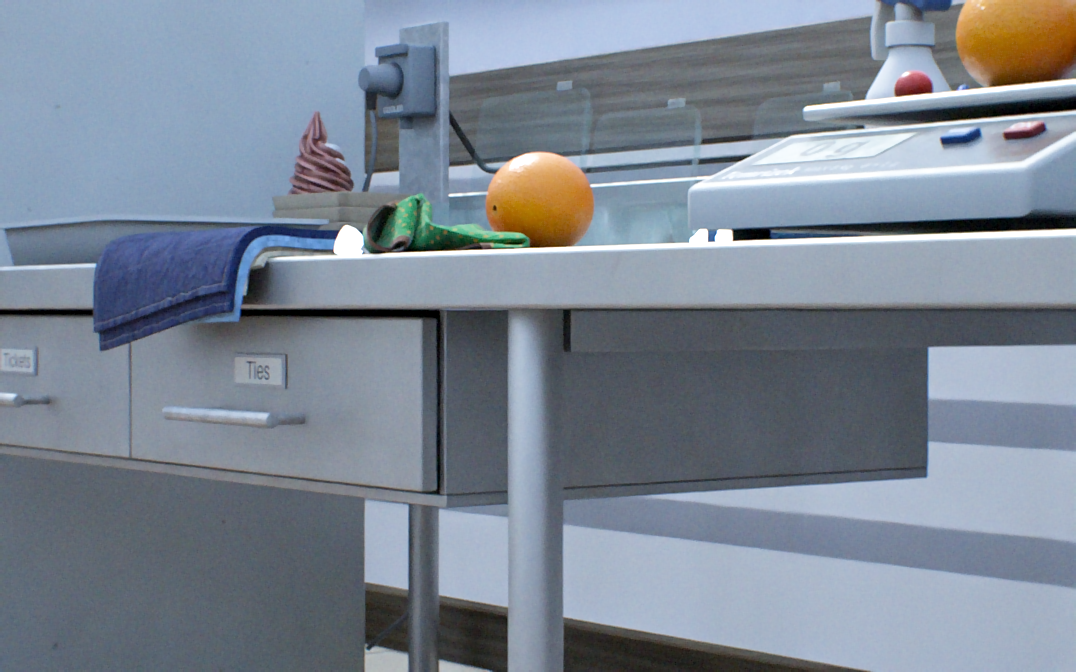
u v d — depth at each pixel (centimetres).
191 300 180.8
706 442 181.1
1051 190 127.5
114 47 271.6
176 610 277.3
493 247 161.0
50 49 266.7
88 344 208.7
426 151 269.9
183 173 277.2
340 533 291.0
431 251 167.0
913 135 142.7
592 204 172.8
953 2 219.2
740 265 134.2
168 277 183.8
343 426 173.9
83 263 224.7
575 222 171.1
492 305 154.1
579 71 265.4
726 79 245.0
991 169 128.7
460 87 284.6
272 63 284.4
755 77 241.3
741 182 145.7
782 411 185.9
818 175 140.6
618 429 175.8
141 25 273.6
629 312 159.8
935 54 220.8
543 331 155.1
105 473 271.5
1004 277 118.0
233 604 281.9
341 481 174.3
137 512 274.0
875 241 125.4
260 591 284.1
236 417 178.1
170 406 187.5
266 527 284.6
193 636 278.7
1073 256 114.4
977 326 180.8
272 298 177.3
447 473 166.4
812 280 129.3
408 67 266.3
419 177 271.2
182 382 194.4
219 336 189.2
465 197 275.1
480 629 282.0
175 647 277.2
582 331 157.4
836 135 150.0
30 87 265.3
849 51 230.1
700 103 248.4
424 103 267.1
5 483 264.0
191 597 278.4
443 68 267.6
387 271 164.3
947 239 121.2
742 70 242.9
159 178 275.3
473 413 167.7
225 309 176.5
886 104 148.5
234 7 281.1
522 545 155.4
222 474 192.6
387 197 238.9
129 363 202.6
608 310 158.8
